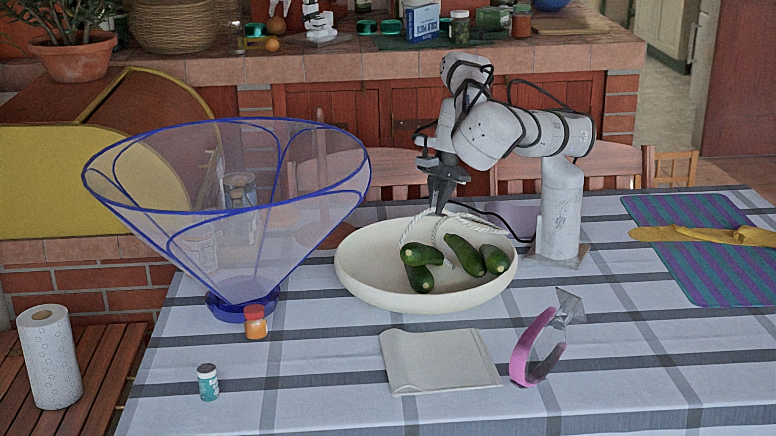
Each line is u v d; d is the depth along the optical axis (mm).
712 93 4578
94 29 2805
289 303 1747
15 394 2044
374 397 1436
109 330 2308
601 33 3031
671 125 5315
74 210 2251
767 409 1414
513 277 1830
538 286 1790
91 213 2258
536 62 2897
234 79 2851
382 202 2239
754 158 4723
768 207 2149
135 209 1378
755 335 1594
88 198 2240
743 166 4611
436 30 3014
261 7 3210
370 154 2275
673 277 1810
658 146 4952
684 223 2064
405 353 1532
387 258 1893
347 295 1773
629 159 2317
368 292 1651
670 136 5115
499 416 1383
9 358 2192
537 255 1905
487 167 1445
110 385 2067
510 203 2213
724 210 2131
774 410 1415
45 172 2203
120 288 2359
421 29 2942
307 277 1853
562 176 1807
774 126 4682
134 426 1382
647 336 1599
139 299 2373
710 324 1633
